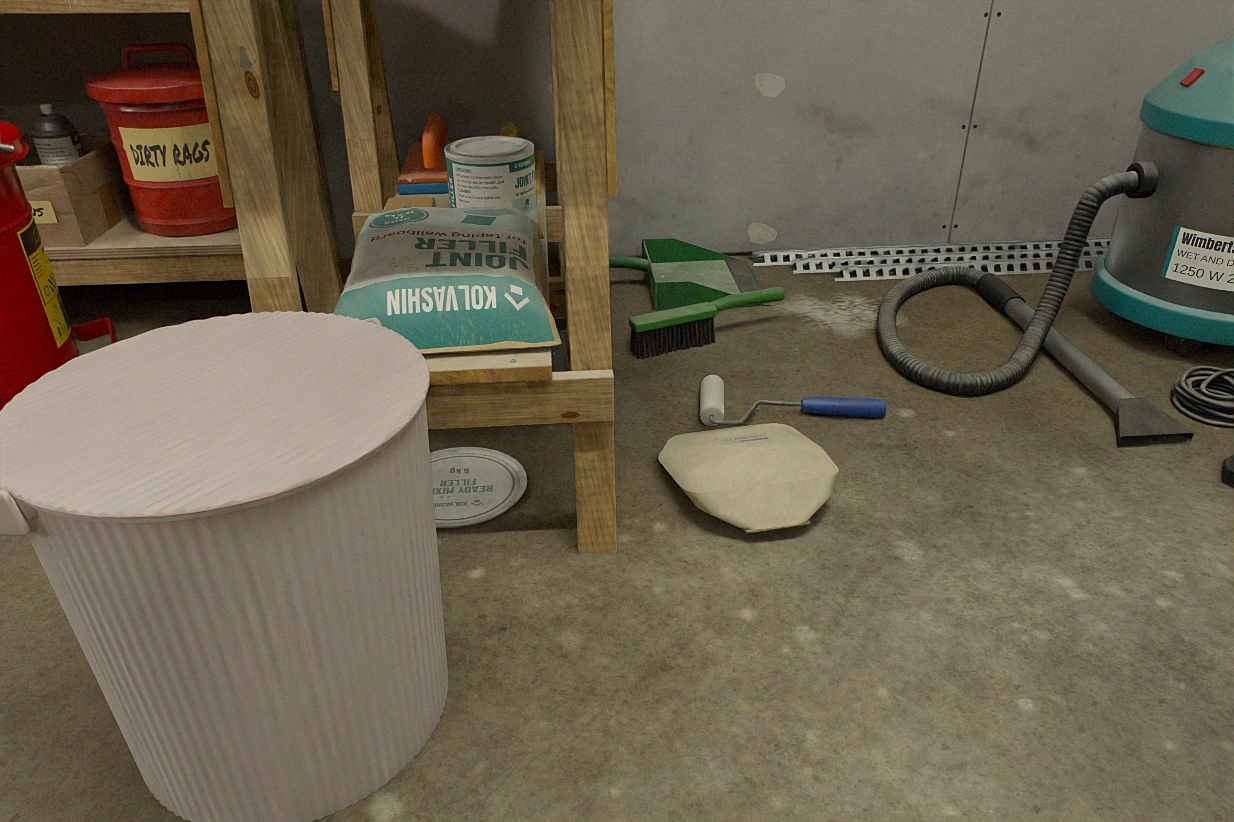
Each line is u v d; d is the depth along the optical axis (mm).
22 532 609
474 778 810
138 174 1482
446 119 1726
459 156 1260
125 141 1458
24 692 904
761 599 1006
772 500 1092
